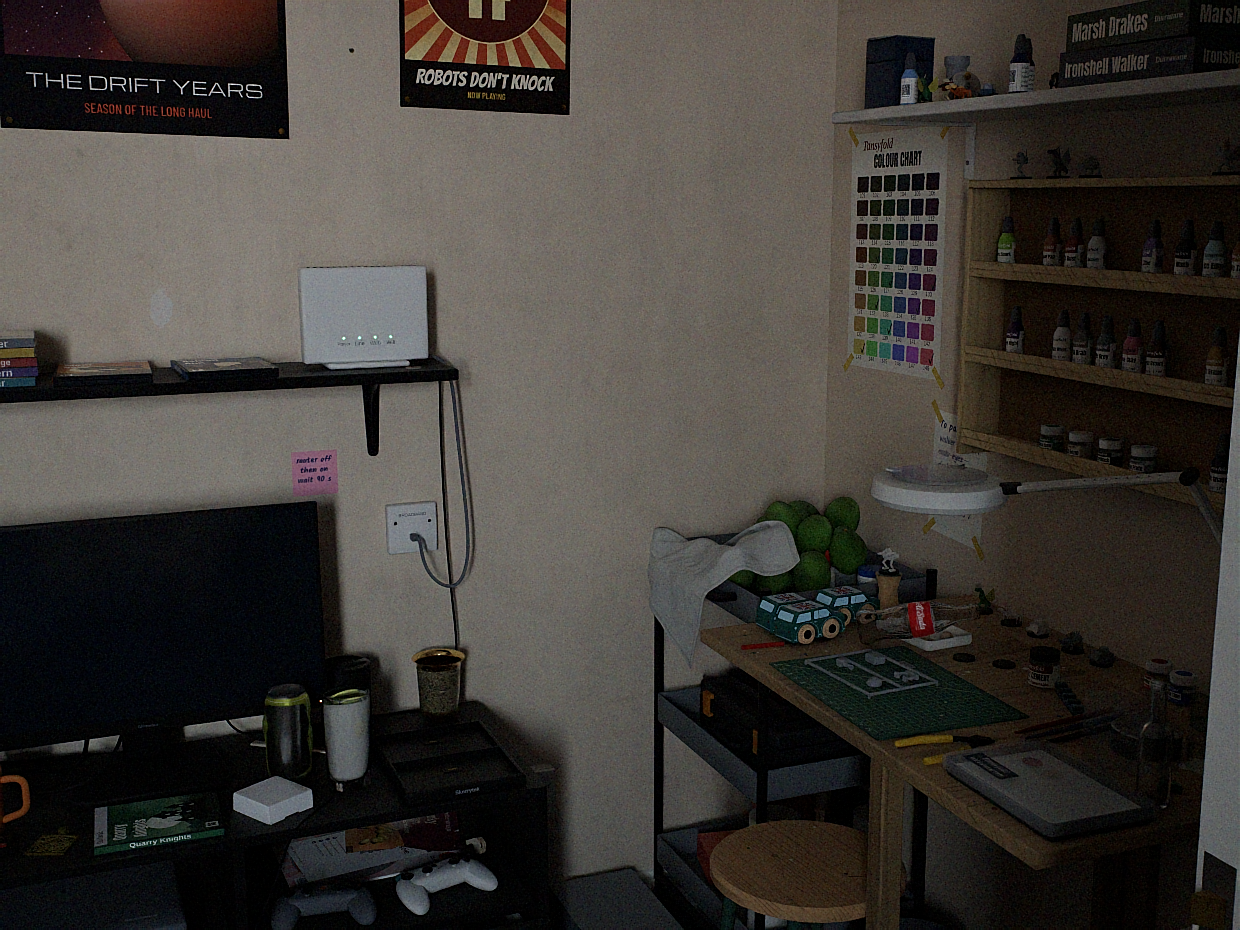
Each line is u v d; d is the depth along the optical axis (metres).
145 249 2.213
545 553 2.562
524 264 2.450
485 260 2.422
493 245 2.423
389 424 2.410
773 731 2.360
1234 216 1.758
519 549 2.541
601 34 2.429
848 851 2.046
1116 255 1.954
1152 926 1.989
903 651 2.031
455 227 2.392
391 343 2.252
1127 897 2.011
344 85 2.283
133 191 2.192
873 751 1.699
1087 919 2.126
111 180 2.178
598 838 2.709
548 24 2.390
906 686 1.868
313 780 2.181
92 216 2.176
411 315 2.257
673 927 2.485
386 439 2.412
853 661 1.967
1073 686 1.897
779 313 2.656
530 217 2.439
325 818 2.049
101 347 2.214
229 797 2.122
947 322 2.341
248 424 2.320
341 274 2.203
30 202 2.141
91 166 2.164
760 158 2.584
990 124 2.200
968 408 2.199
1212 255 1.741
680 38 2.485
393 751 2.267
